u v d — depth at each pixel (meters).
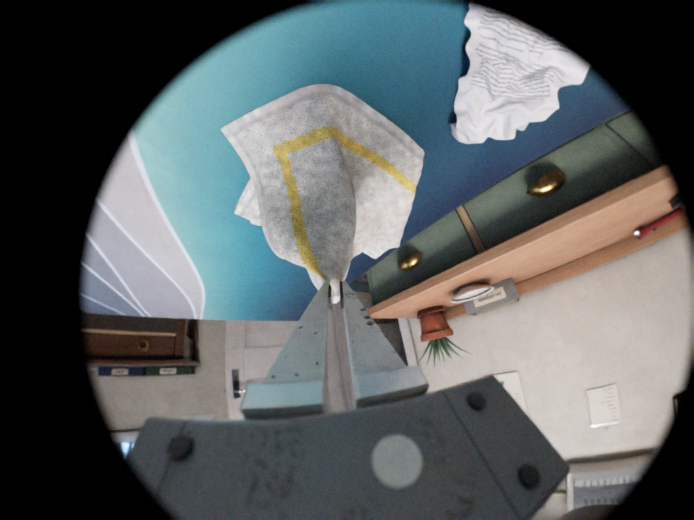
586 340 0.382
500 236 0.322
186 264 0.197
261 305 0.436
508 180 0.306
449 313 0.717
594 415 0.320
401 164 0.151
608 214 0.176
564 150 0.216
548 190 0.243
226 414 0.774
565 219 0.210
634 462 0.175
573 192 0.217
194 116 0.060
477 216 0.358
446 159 0.160
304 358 0.063
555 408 0.414
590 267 0.374
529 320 0.517
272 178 0.123
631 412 0.242
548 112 0.090
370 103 0.098
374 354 0.071
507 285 0.447
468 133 0.117
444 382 0.719
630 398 0.254
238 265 0.249
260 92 0.068
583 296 0.399
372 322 0.093
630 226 0.221
